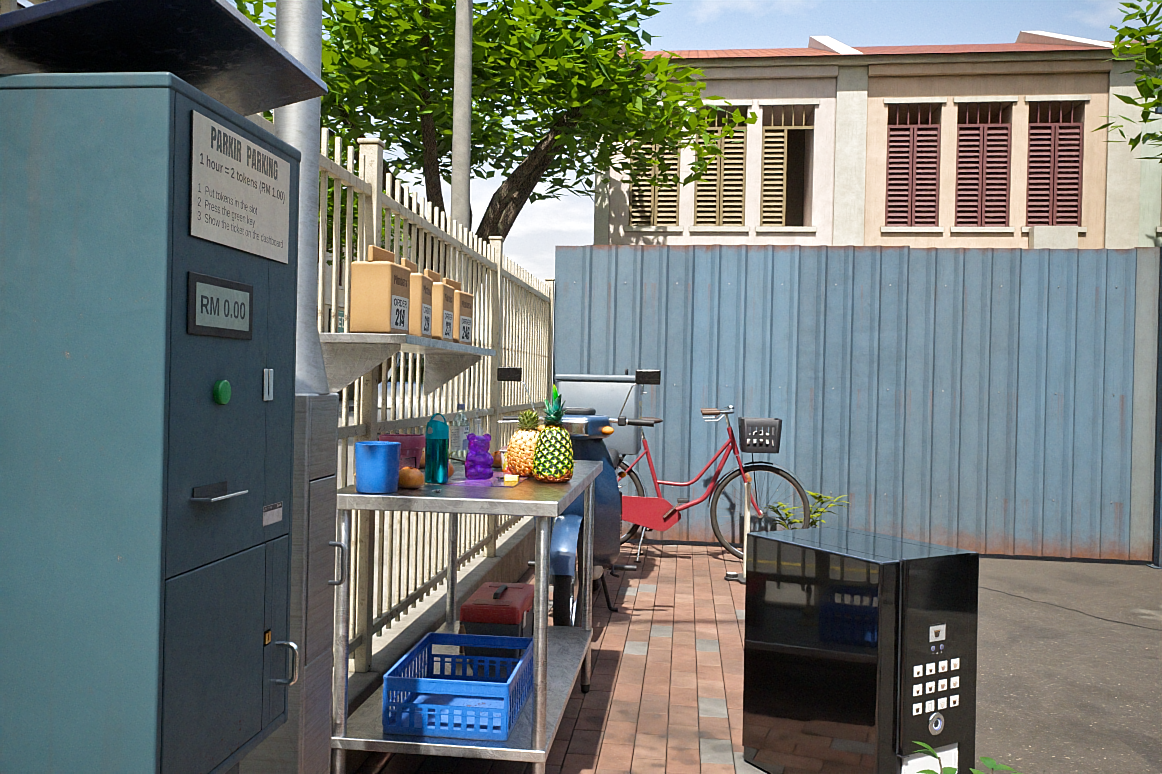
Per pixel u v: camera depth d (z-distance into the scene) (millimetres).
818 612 2765
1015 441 6789
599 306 7158
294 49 1902
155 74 1174
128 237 1180
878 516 6922
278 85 1512
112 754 1183
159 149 1175
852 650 2653
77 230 1188
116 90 1182
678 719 3400
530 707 2783
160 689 1185
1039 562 6697
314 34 1923
